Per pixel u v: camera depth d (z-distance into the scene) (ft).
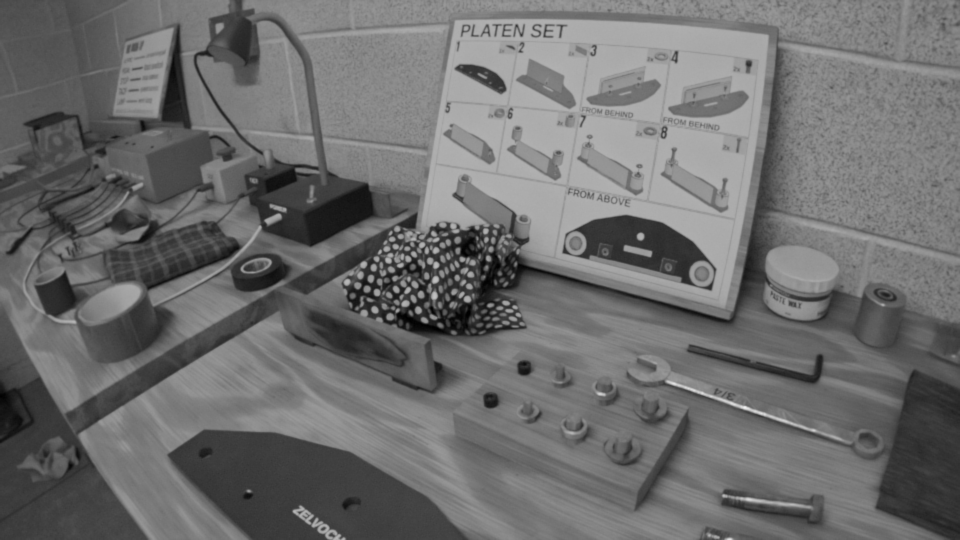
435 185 2.593
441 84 2.553
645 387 1.645
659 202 2.024
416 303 1.920
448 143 2.542
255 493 1.308
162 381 1.776
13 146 5.756
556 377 1.553
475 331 1.951
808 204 1.997
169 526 1.225
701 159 1.926
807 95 1.830
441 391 1.696
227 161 3.358
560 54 2.210
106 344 1.836
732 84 1.839
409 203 3.079
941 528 1.023
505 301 2.102
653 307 2.024
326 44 3.184
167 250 2.625
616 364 1.754
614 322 1.959
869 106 1.697
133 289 2.068
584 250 2.202
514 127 2.348
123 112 4.743
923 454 1.204
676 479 1.321
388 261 2.076
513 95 2.343
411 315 1.889
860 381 1.539
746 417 1.483
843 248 1.970
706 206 1.927
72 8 5.673
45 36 5.720
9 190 4.442
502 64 2.365
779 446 1.366
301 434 1.549
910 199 1.724
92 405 1.699
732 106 1.847
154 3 4.274
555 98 2.235
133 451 1.464
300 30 3.266
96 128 6.440
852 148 1.800
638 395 1.500
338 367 1.826
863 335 1.701
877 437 1.297
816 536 1.091
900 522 1.069
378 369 1.767
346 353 1.831
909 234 1.772
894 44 1.551
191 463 1.394
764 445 1.379
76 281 2.532
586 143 2.173
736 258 1.877
